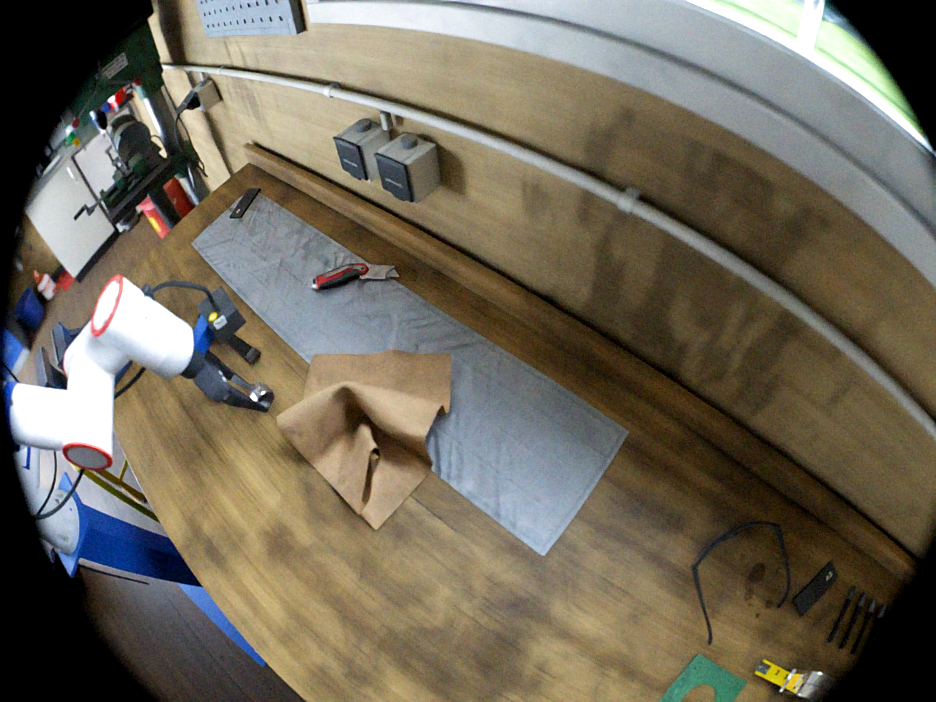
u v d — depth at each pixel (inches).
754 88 10.24
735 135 12.08
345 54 20.85
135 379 17.55
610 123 15.32
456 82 18.37
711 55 10.40
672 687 17.10
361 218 32.86
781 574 19.69
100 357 14.81
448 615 20.32
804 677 14.07
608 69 12.93
